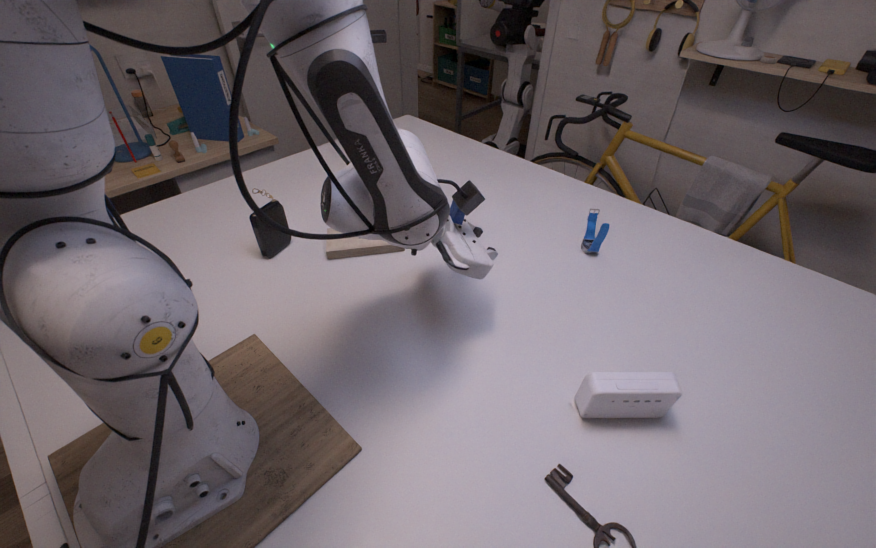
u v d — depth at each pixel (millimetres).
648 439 626
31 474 571
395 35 2597
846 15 1301
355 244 938
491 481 574
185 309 340
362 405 659
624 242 1005
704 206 1548
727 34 1519
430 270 911
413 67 2881
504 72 3962
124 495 467
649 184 1977
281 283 869
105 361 300
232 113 318
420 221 506
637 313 825
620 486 573
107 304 293
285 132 2324
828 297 873
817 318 825
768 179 1376
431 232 530
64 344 287
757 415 660
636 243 1003
